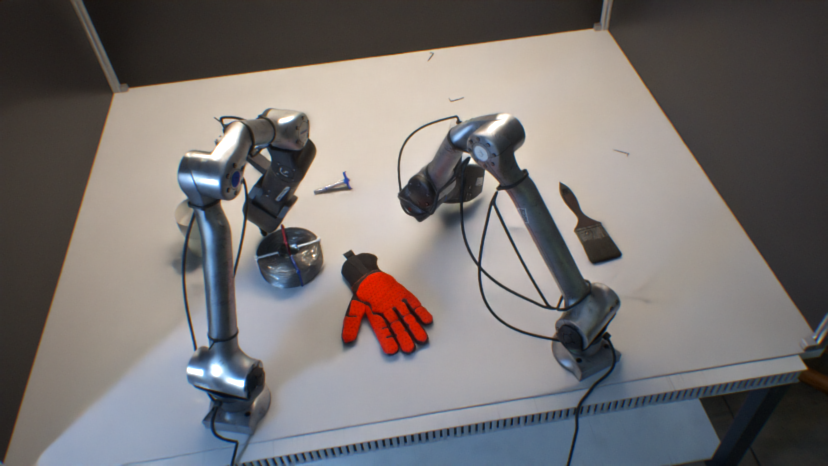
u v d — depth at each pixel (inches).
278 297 53.13
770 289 51.03
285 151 45.89
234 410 44.90
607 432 65.47
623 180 60.30
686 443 64.28
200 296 53.65
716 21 54.99
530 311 50.83
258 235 58.04
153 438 45.29
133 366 49.39
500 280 53.08
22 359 48.72
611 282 52.33
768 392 51.82
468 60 75.33
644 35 68.69
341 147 65.81
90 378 48.88
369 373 47.84
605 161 62.21
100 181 64.23
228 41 72.91
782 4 46.45
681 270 52.78
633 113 66.97
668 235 55.41
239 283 54.37
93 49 70.51
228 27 71.77
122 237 58.79
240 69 75.52
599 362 46.16
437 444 65.57
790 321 48.95
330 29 73.67
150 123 70.32
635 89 69.75
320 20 72.74
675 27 61.97
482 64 74.61
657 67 66.79
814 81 44.34
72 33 65.86
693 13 58.42
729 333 48.51
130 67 73.40
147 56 72.77
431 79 73.12
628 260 53.78
